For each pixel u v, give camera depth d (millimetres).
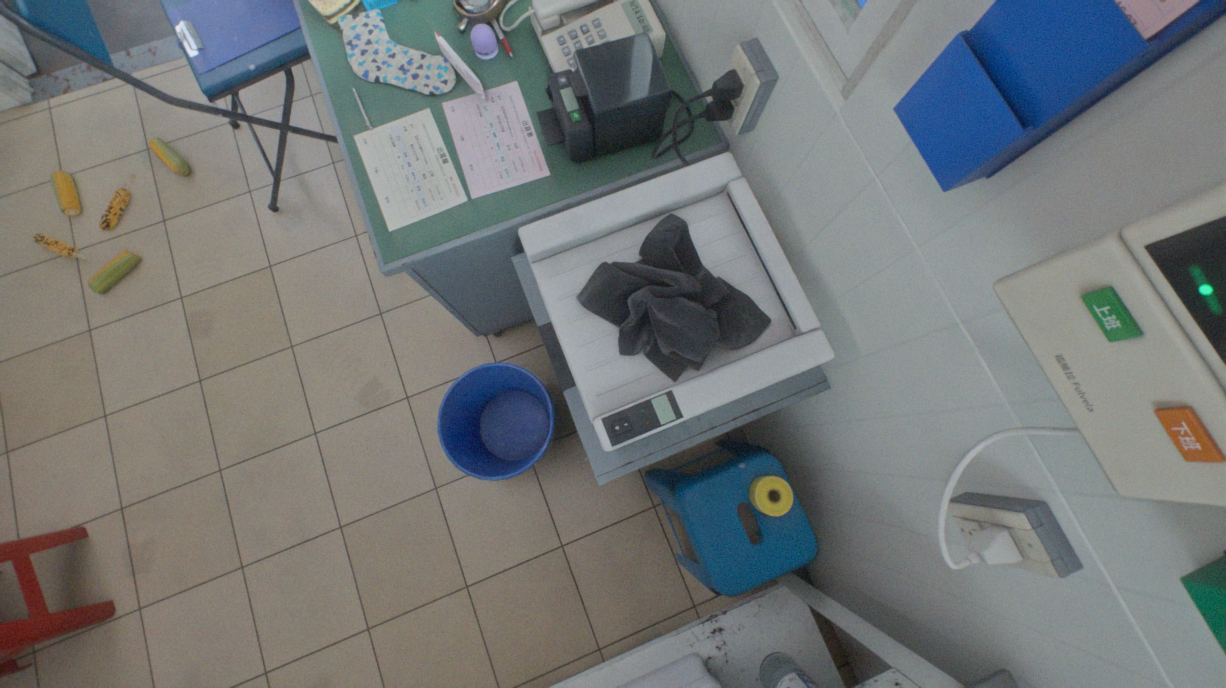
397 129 892
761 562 995
